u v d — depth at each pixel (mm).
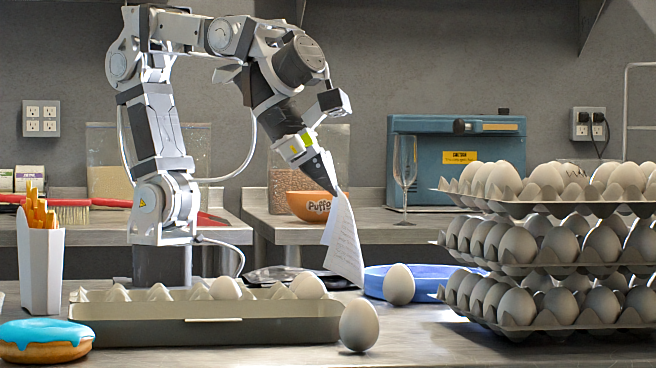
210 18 1772
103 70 3742
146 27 1822
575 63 3978
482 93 3933
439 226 3143
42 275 1609
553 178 1452
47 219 1593
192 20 1783
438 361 1325
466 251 1512
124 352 1361
